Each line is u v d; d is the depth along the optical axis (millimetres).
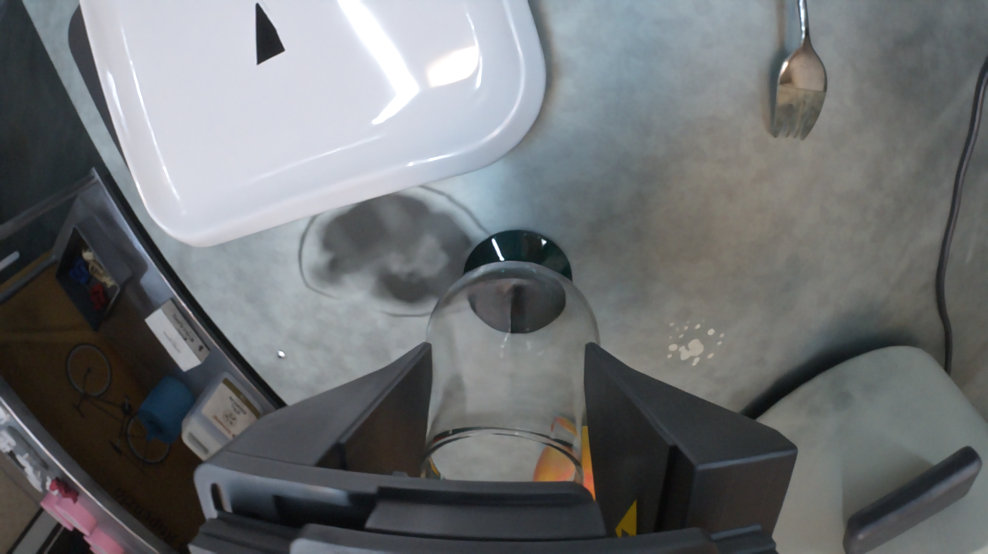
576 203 198
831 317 211
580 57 166
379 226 211
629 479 85
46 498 759
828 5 134
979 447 116
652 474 73
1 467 1447
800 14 129
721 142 176
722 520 59
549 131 183
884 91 146
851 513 139
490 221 206
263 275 233
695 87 166
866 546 114
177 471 1427
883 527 107
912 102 144
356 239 216
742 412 251
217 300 246
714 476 58
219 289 242
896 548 109
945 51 125
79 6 151
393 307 234
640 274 211
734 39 152
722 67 159
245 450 61
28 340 1015
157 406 1233
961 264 180
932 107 142
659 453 71
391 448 94
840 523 141
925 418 144
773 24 145
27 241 1410
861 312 207
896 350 191
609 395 104
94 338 1309
